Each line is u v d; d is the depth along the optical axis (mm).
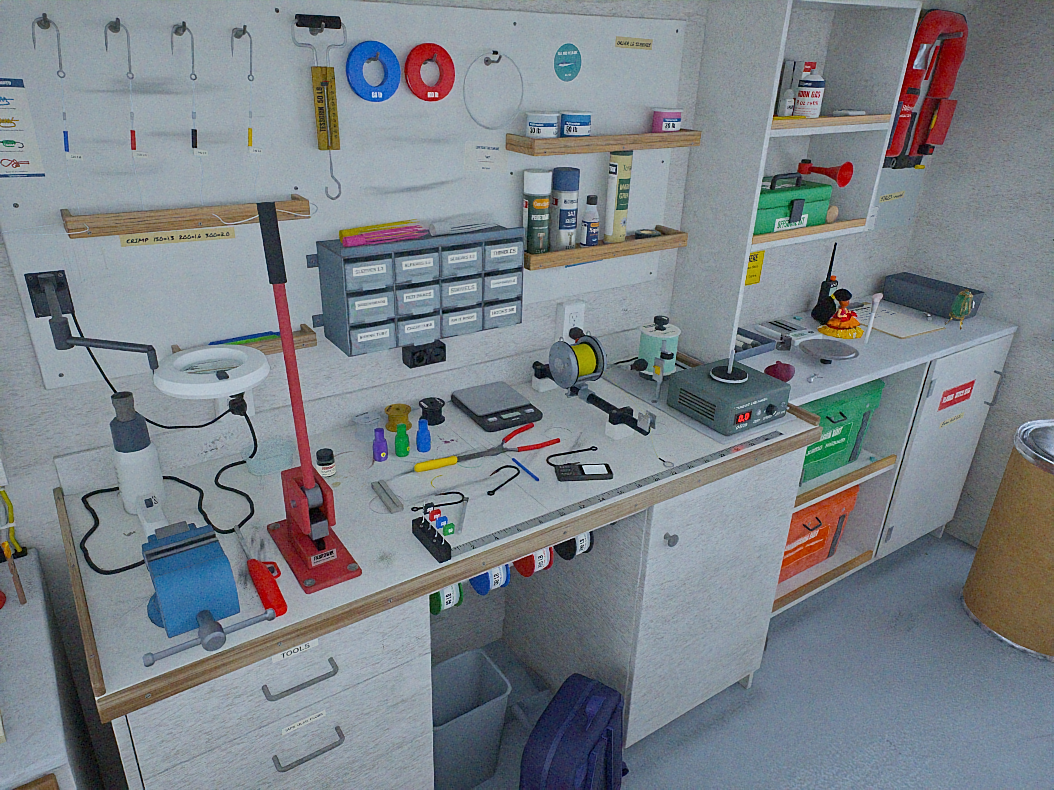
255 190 1478
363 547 1367
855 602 2640
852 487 2620
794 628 2510
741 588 1984
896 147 2533
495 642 2404
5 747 1094
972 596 2590
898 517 2668
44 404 1423
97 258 1371
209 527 1196
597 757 1610
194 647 1137
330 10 1435
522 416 1818
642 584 1731
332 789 1395
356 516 1455
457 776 1871
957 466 2789
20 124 1240
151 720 1124
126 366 1466
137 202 1373
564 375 1844
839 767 2036
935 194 2798
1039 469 2292
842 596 2666
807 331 2441
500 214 1813
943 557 2895
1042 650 2425
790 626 2518
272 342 1538
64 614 1594
